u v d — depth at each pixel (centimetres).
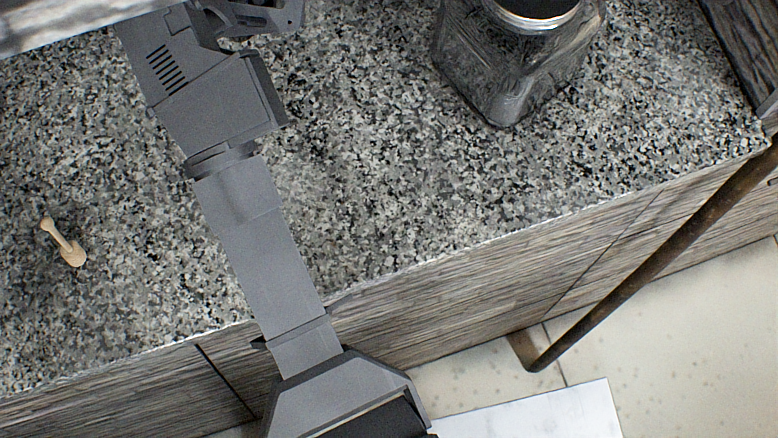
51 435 127.0
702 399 184.3
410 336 148.3
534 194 92.2
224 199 52.7
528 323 183.6
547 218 91.4
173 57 51.3
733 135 95.6
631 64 97.9
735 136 95.6
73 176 90.7
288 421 53.5
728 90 97.4
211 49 52.9
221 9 56.3
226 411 157.8
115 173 91.0
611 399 92.7
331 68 96.0
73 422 123.1
